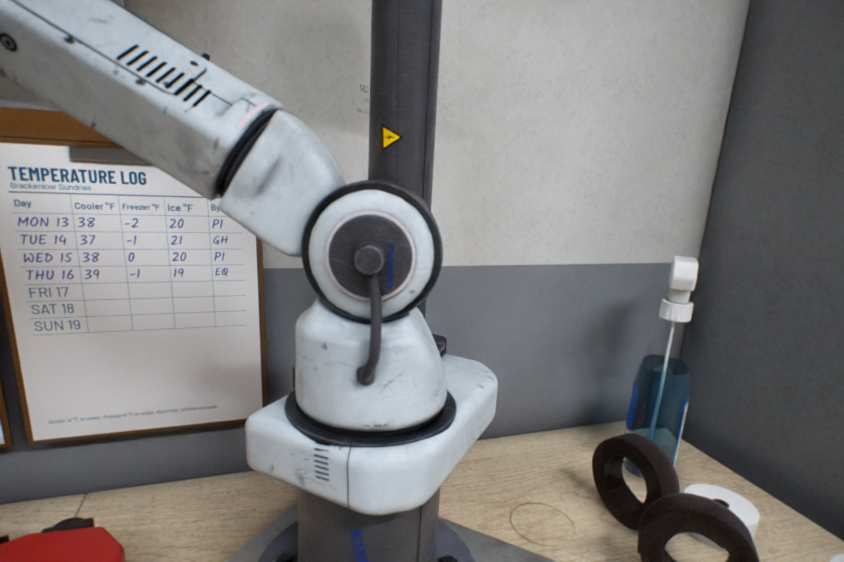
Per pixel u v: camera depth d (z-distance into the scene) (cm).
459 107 55.0
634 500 53.1
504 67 55.4
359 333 28.1
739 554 39.8
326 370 28.1
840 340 54.6
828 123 54.9
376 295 26.5
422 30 35.0
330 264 26.7
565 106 58.9
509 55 55.2
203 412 53.4
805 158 57.3
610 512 53.6
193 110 25.4
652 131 63.6
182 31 45.2
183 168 27.3
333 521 30.4
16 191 43.3
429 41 35.5
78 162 44.2
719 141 67.3
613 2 57.3
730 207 66.4
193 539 47.3
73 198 44.7
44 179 43.7
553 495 56.5
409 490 28.0
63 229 45.1
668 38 60.7
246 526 49.4
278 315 54.9
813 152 56.4
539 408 69.9
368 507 27.7
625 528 51.7
